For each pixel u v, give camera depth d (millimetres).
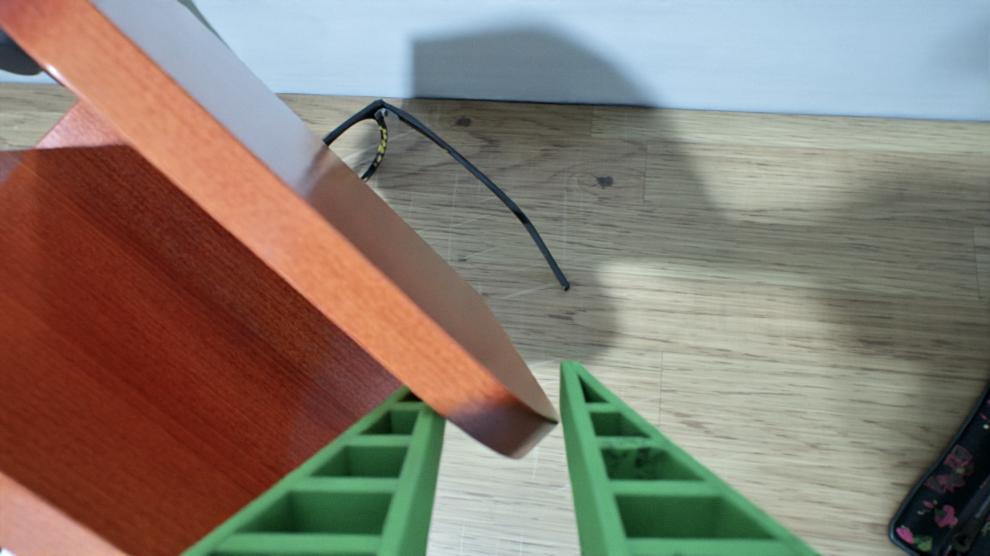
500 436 125
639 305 351
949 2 283
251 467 166
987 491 299
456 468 337
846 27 305
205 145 100
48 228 179
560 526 323
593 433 111
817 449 320
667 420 332
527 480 331
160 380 164
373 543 82
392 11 332
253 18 351
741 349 338
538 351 350
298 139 172
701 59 340
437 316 121
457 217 378
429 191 385
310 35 360
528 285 361
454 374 116
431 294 139
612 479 109
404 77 389
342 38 359
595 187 373
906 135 361
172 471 140
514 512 328
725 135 373
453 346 115
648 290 352
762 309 342
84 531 111
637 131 380
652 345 344
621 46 337
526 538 324
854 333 333
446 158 390
